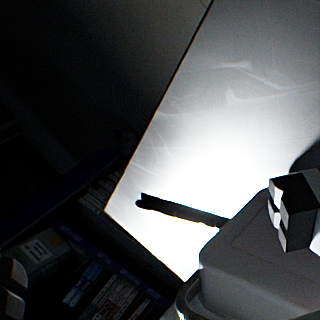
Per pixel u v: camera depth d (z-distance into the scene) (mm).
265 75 196
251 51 190
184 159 293
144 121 1523
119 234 1494
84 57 1399
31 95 1812
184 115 253
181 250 441
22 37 1492
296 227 82
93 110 1646
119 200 417
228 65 203
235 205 308
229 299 192
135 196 389
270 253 195
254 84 204
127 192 391
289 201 79
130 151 1601
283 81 194
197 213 351
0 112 2060
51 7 1281
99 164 1420
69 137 1955
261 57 189
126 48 1256
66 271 1517
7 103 2005
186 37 1101
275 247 200
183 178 315
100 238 1966
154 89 1345
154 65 1253
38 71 1622
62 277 1790
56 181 1335
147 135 292
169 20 1084
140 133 1604
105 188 1499
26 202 1250
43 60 1542
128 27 1181
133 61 1287
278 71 191
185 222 378
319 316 53
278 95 202
